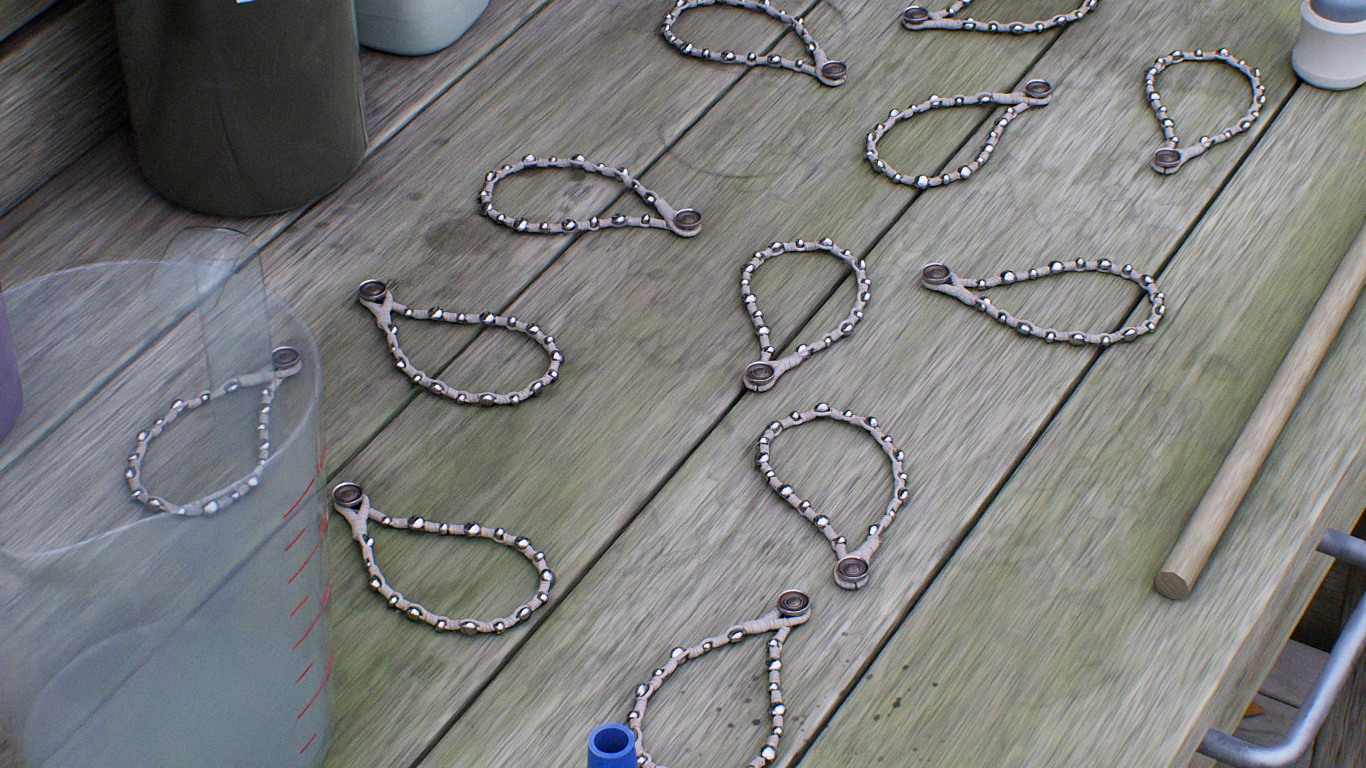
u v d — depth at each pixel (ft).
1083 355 3.323
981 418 3.235
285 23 3.386
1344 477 3.169
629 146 3.674
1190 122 3.700
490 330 3.375
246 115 3.445
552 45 3.867
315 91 3.474
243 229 3.542
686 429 3.227
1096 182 3.597
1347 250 3.440
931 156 3.647
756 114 3.728
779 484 3.128
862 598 3.005
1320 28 3.698
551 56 3.845
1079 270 3.446
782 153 3.657
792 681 2.910
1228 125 3.693
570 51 3.855
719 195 3.585
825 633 2.964
